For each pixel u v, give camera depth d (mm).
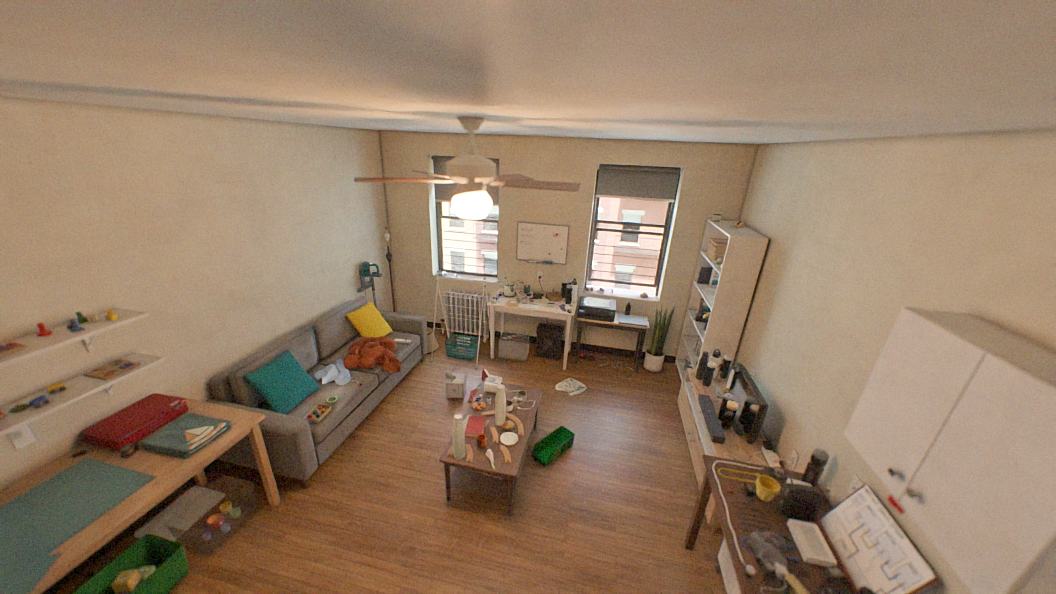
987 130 1382
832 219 2322
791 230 2816
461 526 2574
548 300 4502
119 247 2206
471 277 4991
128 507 1789
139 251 2304
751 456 2562
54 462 2012
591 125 2032
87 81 1083
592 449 3287
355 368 3551
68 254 1999
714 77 658
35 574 1501
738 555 1711
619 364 4621
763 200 3395
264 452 2499
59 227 1954
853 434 1606
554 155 4126
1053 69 512
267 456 2527
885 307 1809
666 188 4101
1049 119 1013
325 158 3695
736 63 553
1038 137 1243
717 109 1105
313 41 531
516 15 392
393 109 1570
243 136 2857
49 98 1773
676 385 4250
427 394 3916
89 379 2061
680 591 2247
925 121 1182
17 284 1836
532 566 2347
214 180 2688
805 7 340
